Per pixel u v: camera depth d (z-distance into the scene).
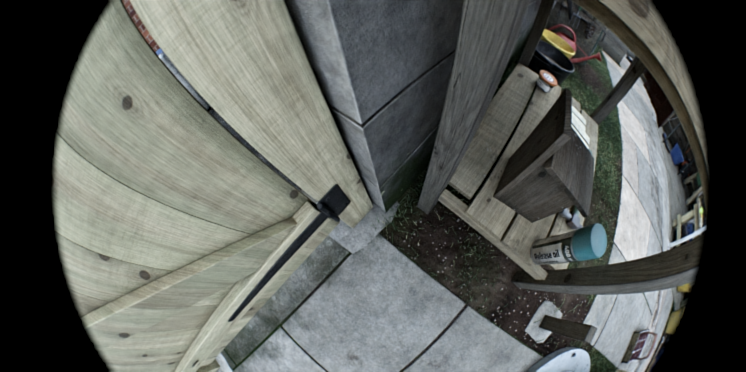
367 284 0.587
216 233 0.231
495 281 0.547
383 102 0.246
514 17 0.090
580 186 0.248
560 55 0.681
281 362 0.487
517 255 0.401
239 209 0.250
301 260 0.549
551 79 0.519
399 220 0.654
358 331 0.531
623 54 0.857
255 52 0.123
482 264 0.572
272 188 0.286
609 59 1.082
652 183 0.506
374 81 0.204
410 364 0.474
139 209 0.106
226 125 0.925
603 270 0.193
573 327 0.295
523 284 0.468
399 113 0.300
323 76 0.204
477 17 0.112
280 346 0.513
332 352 0.505
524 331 0.458
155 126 0.096
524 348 0.429
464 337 0.488
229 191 0.218
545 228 0.402
